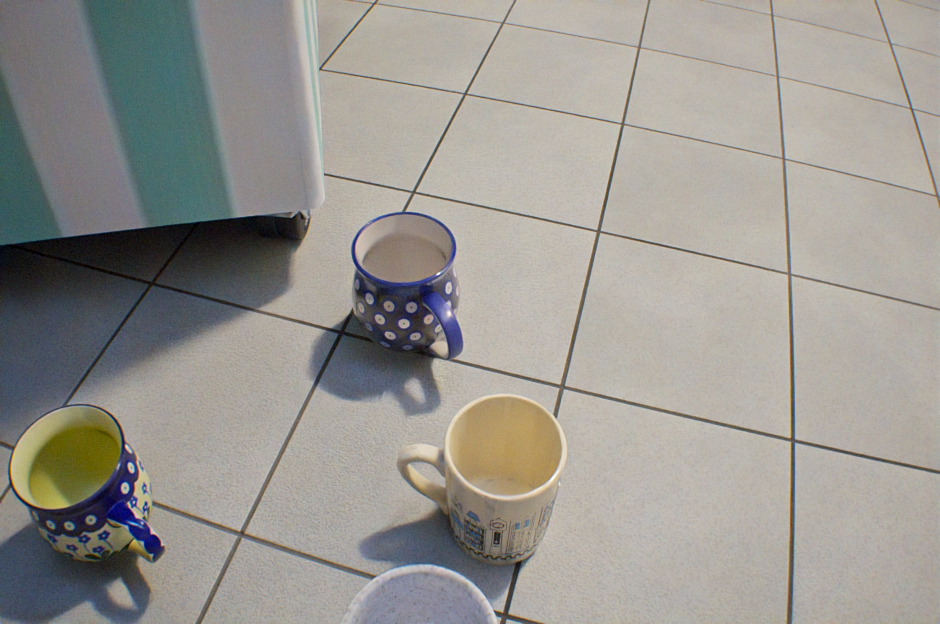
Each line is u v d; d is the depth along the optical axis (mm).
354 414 630
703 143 916
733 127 944
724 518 572
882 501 582
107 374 646
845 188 868
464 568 541
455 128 916
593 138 912
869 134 954
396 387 650
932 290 754
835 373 674
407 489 584
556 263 761
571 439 620
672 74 1028
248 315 700
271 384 647
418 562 543
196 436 608
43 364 649
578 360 677
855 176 888
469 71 1009
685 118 952
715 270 762
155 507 562
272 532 553
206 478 581
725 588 532
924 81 1070
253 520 559
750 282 752
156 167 619
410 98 959
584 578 537
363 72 1000
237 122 607
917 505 579
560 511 575
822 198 853
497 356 678
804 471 602
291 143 630
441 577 439
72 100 562
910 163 914
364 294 627
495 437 559
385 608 456
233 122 606
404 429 622
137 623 497
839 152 920
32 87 546
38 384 634
